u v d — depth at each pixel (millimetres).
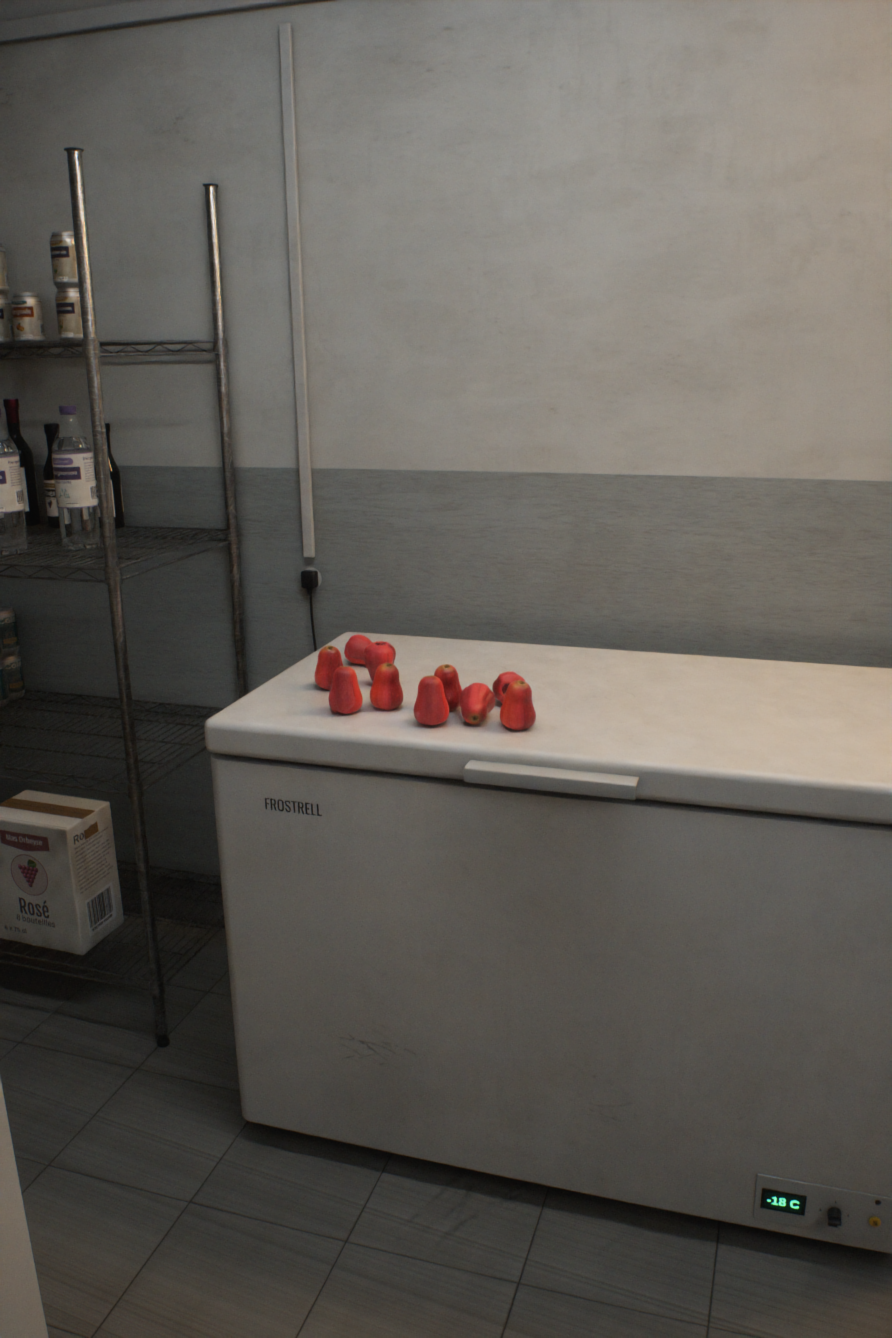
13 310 2393
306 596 2485
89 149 2345
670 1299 1679
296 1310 1670
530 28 2010
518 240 2126
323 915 1836
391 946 1811
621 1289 1700
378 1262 1761
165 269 2369
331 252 2246
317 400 2346
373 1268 1749
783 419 2068
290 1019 1922
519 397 2212
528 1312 1661
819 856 1544
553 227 2099
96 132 2329
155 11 2197
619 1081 1750
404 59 2094
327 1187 1927
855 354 1998
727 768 1558
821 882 1553
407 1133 1914
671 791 1581
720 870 1596
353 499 2384
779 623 2178
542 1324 1639
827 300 1987
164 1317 1657
